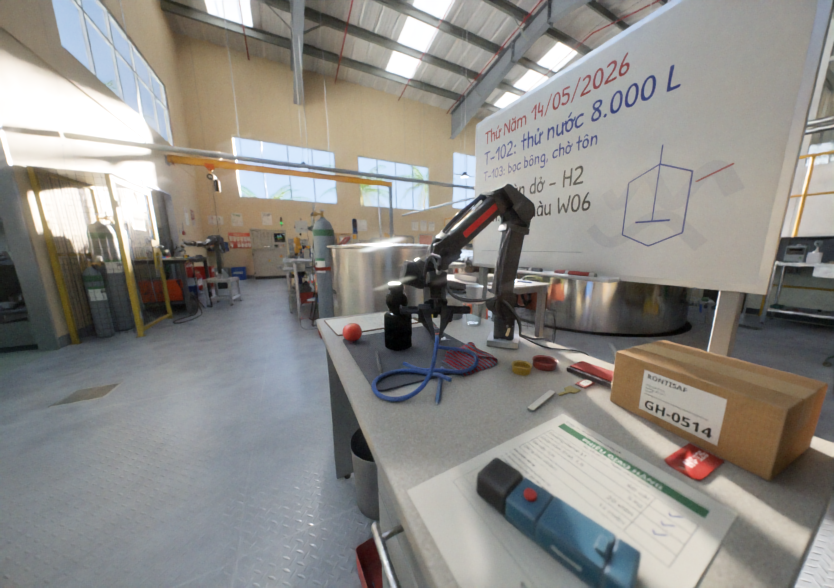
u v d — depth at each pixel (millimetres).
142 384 2079
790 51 450
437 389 536
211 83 7893
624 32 654
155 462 1326
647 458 373
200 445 1441
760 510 299
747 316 4159
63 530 1007
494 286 788
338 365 665
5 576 867
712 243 552
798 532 276
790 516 293
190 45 7565
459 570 243
